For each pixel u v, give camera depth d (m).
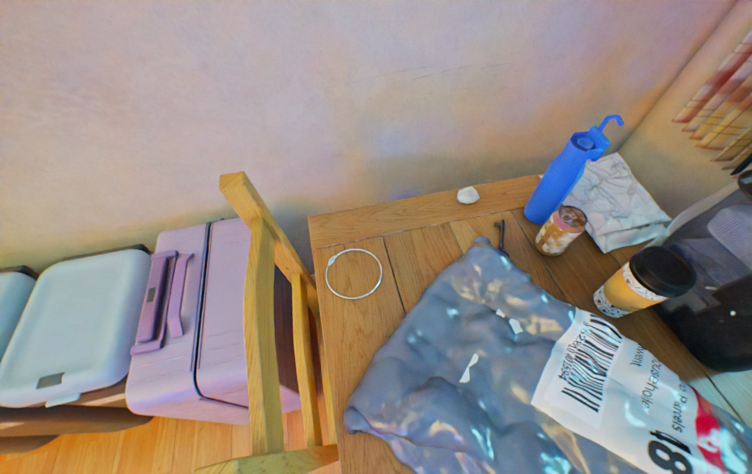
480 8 0.622
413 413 0.409
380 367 0.472
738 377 0.533
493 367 0.461
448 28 0.639
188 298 0.691
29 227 0.782
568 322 0.468
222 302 0.687
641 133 1.049
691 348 0.547
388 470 0.455
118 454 1.068
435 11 0.606
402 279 0.635
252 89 0.641
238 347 0.631
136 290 0.724
